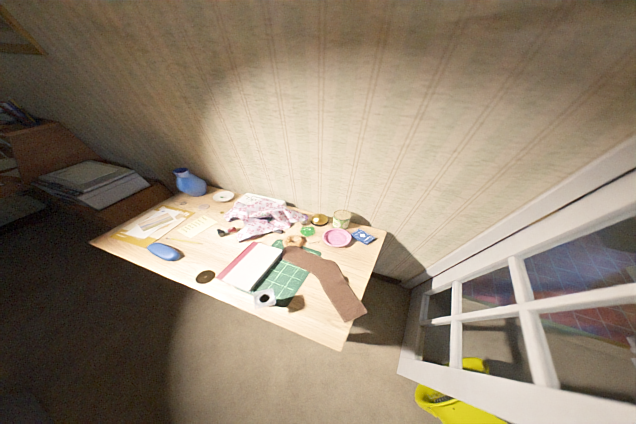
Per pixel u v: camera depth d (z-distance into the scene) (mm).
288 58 482
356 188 771
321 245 839
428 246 919
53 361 1069
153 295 1347
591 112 375
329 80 490
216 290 685
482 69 379
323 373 1045
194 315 1254
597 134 398
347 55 436
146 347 1122
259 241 851
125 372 1038
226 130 761
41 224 1834
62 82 876
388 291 1389
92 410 932
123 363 1067
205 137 840
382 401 967
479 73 385
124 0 505
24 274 1452
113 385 999
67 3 565
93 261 1542
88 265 1515
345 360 1089
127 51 626
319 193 880
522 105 402
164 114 812
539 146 448
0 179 1188
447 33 357
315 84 509
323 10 390
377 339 1167
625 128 377
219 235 846
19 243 1665
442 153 539
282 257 782
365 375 1041
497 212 633
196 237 864
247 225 849
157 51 590
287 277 723
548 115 400
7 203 1681
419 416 931
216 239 857
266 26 444
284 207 943
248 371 1048
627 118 365
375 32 390
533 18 313
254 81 560
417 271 1165
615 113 365
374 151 609
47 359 1075
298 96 551
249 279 689
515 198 572
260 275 700
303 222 918
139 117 888
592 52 319
